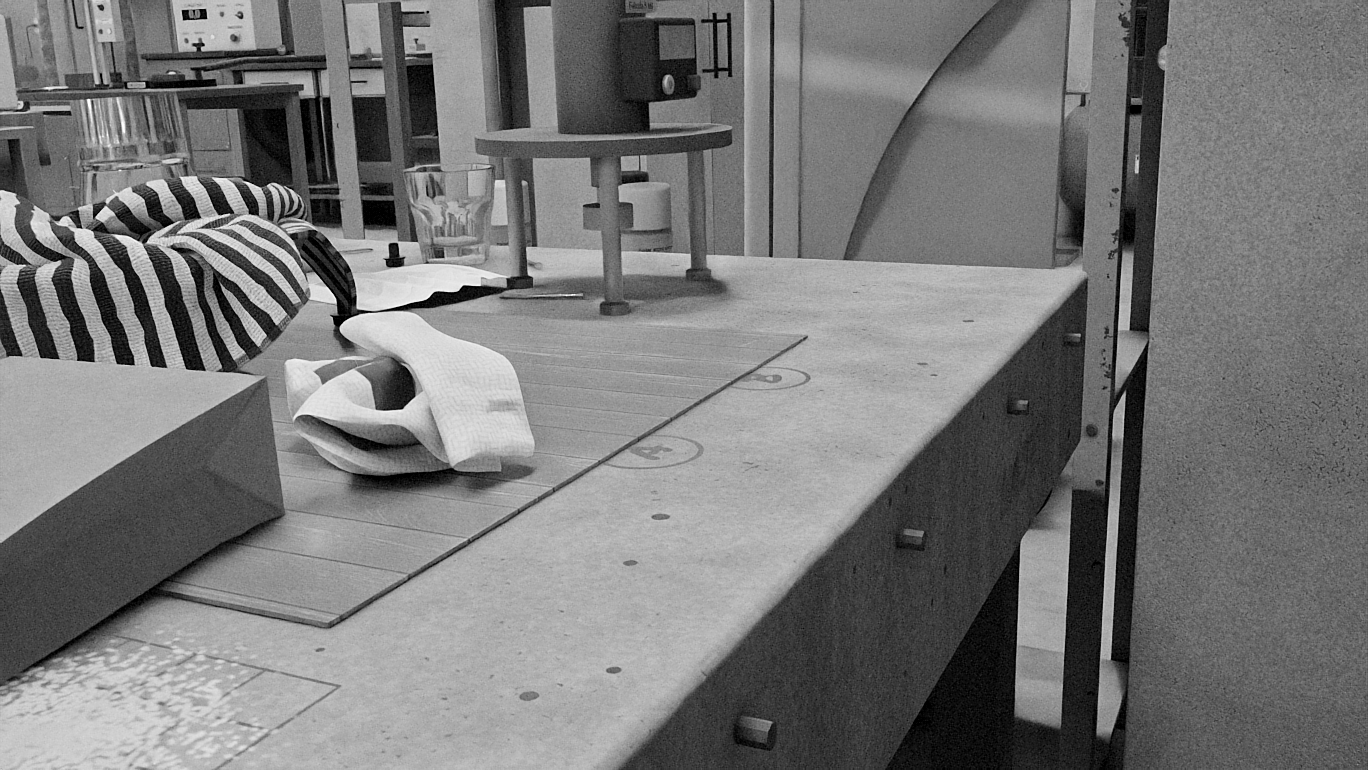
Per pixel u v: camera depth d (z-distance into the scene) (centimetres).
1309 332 91.8
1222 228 92.6
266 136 738.2
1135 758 104.9
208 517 51.7
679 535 52.5
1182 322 95.3
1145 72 154.9
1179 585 100.0
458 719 38.6
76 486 44.4
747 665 44.7
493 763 36.2
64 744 37.7
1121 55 118.7
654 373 77.5
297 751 37.2
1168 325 95.7
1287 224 90.7
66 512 44.8
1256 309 92.9
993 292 99.8
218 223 78.9
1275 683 98.7
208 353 73.9
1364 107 87.0
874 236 244.6
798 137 240.6
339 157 159.6
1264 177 90.6
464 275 105.4
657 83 95.1
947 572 70.5
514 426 59.7
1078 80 580.6
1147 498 99.5
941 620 70.1
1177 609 100.5
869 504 56.4
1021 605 215.3
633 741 37.5
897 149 239.4
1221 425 95.8
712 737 42.4
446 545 51.6
